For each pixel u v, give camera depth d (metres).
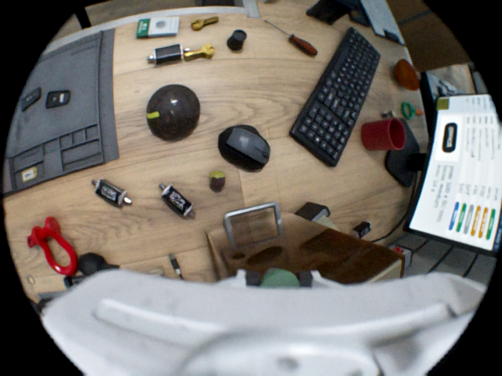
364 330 0.061
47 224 0.270
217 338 0.062
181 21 0.358
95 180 0.326
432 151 0.495
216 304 0.082
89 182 0.334
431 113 0.659
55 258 0.308
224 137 0.396
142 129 0.363
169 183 0.390
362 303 0.077
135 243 0.374
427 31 1.051
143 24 0.319
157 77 0.360
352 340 0.056
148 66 0.351
